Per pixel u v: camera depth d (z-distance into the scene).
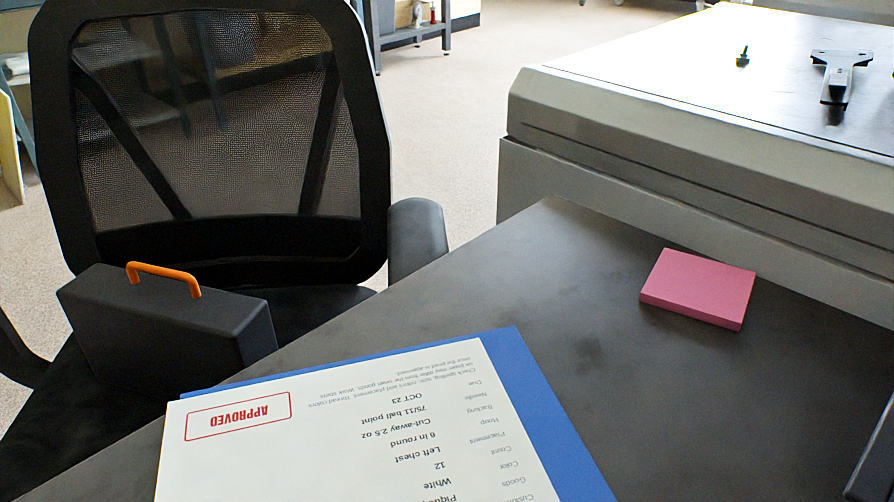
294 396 0.390
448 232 2.002
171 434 0.366
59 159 0.854
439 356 0.420
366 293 0.945
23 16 2.467
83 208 0.878
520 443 0.357
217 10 0.855
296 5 0.829
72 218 0.879
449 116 2.891
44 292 1.755
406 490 0.331
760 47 0.826
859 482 0.279
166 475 0.342
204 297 0.682
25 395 1.417
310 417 0.376
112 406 0.746
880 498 0.272
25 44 2.509
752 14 0.993
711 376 0.408
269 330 0.691
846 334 0.441
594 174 0.713
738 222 0.614
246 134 0.911
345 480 0.337
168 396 0.740
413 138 2.672
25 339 1.583
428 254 0.667
